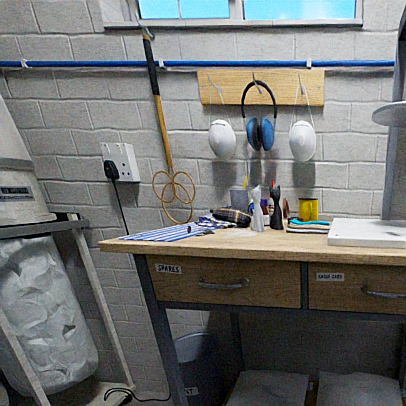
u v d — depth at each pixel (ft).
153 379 4.979
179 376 2.615
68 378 3.789
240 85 3.046
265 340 4.440
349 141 3.225
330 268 2.004
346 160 3.307
